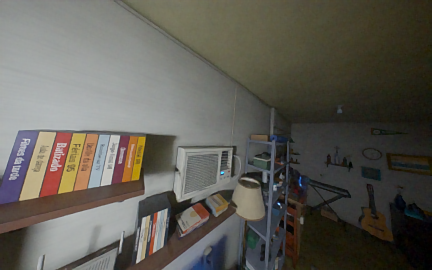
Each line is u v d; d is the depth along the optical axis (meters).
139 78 0.506
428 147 1.576
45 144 0.240
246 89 1.260
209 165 0.705
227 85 1.014
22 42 0.286
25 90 0.289
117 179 0.336
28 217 0.181
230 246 0.994
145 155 0.519
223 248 0.919
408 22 0.415
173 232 0.494
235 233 1.059
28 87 0.293
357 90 0.998
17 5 0.279
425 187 1.543
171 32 0.594
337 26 0.471
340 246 1.580
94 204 0.242
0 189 0.199
